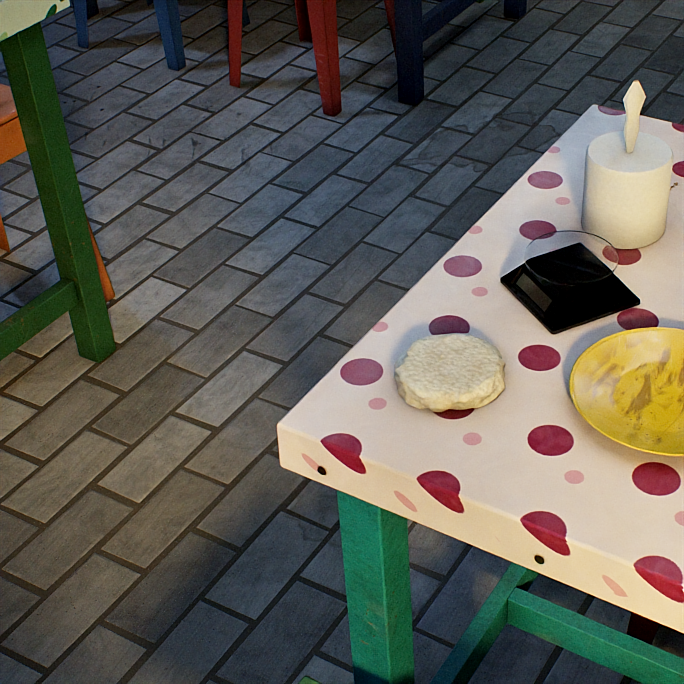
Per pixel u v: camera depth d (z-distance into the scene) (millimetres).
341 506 1227
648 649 1616
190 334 2464
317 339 2444
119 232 2758
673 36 3492
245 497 2110
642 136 1361
